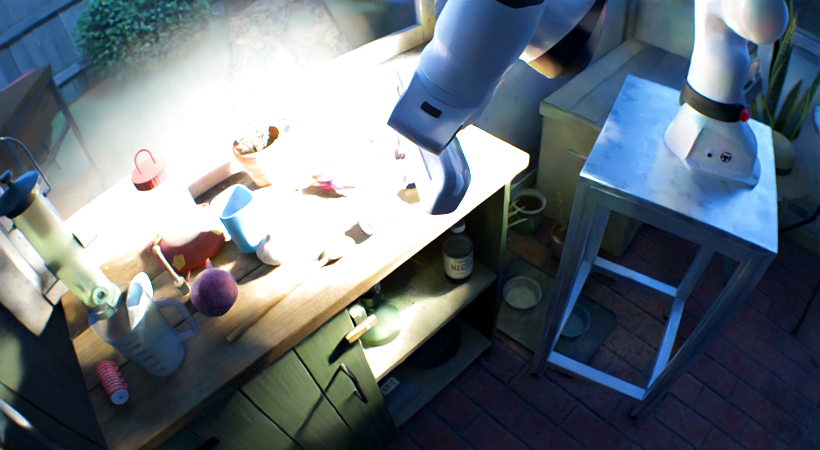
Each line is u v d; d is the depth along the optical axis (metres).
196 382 0.559
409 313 1.046
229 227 0.651
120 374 0.547
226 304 0.602
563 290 0.983
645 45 1.735
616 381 1.155
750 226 0.631
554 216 1.752
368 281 0.670
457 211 0.743
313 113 0.935
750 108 1.621
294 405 0.725
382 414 1.012
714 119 0.672
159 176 0.600
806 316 1.298
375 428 1.032
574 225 0.834
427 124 0.439
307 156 0.875
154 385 0.555
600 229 1.327
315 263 0.689
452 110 0.448
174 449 0.557
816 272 1.423
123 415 0.520
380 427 1.051
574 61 0.447
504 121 1.529
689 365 0.893
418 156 0.536
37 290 0.644
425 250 1.170
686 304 1.438
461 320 1.405
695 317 1.397
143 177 0.596
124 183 0.753
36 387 0.730
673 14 1.671
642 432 1.159
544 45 0.445
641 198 0.701
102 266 0.725
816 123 0.998
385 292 1.092
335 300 0.640
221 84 2.899
